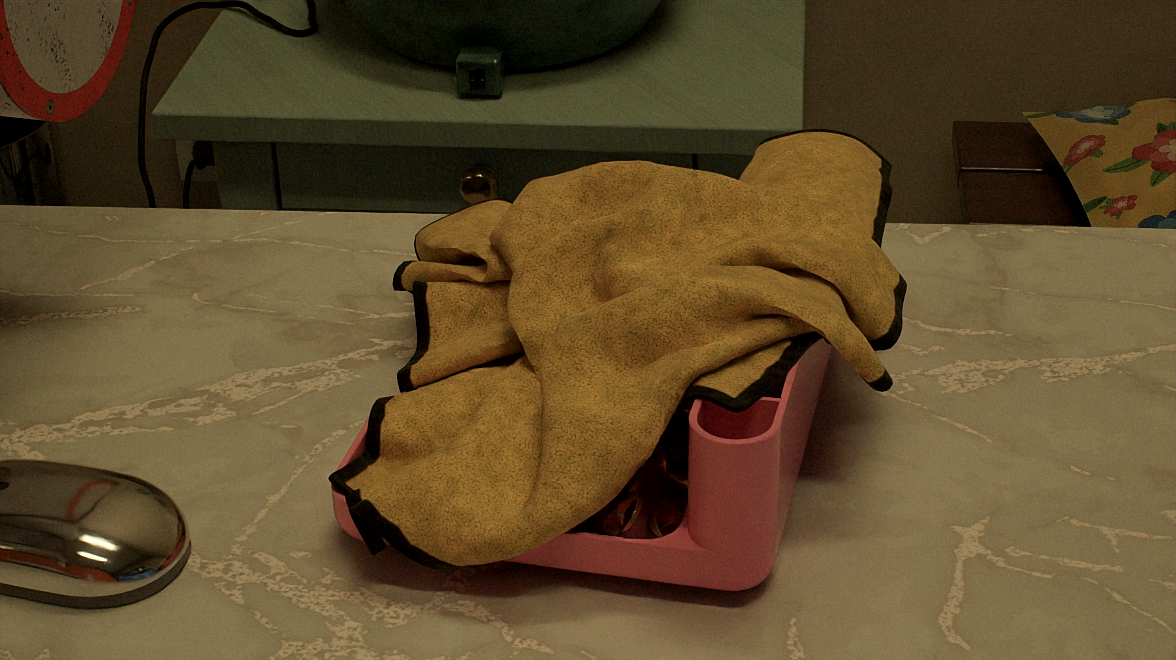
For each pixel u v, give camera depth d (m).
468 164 1.640
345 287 0.893
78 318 0.873
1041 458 0.768
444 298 0.803
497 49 1.608
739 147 1.566
